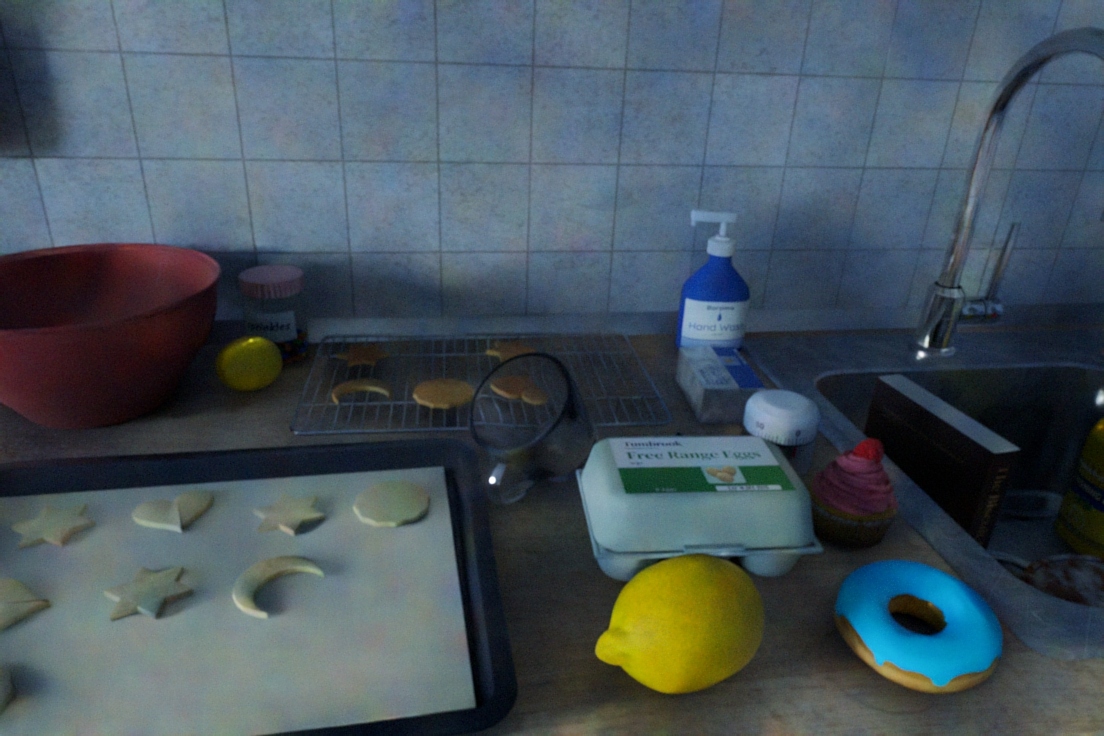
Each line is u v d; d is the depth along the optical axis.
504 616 0.469
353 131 0.810
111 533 0.549
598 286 0.930
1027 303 1.042
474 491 0.588
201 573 0.515
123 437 0.680
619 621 0.430
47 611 0.477
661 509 0.504
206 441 0.679
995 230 0.986
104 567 0.516
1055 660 0.485
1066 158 0.960
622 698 0.443
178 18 0.741
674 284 0.945
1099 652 0.489
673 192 0.895
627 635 0.419
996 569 0.560
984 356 0.926
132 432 0.688
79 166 0.782
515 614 0.501
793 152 0.899
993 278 0.908
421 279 0.890
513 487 0.634
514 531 0.581
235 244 0.839
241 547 0.541
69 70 0.745
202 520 0.567
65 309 0.781
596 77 0.827
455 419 0.735
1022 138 0.939
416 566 0.530
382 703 0.425
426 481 0.625
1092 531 0.844
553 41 0.805
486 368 0.841
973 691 0.459
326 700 0.426
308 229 0.845
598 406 0.732
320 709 0.420
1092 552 0.849
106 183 0.792
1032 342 0.974
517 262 0.900
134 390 0.669
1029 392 0.924
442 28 0.783
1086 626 0.510
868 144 0.910
